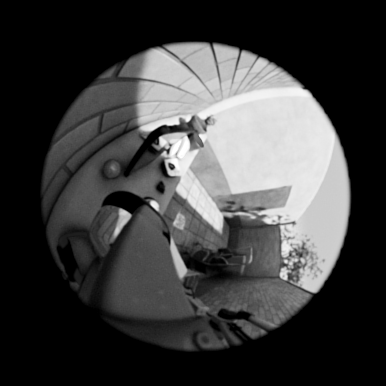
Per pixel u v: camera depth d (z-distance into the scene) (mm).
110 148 172
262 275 1670
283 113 388
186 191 1515
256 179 1384
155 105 181
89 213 121
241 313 59
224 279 1673
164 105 219
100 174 154
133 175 246
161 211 326
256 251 2381
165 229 65
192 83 138
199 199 1826
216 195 2137
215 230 2321
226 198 2120
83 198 109
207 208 2068
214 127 940
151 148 137
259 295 600
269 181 1290
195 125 419
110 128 120
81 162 94
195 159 1477
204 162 1478
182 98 235
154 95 124
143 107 149
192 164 1587
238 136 934
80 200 101
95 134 84
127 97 71
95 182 141
